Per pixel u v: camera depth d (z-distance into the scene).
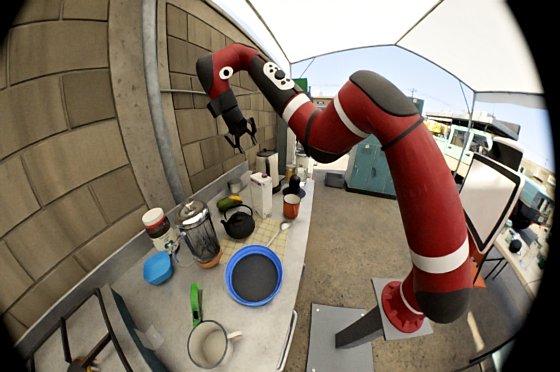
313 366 0.507
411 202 0.129
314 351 0.589
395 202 1.937
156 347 0.165
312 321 0.771
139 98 0.427
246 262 0.396
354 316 0.728
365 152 1.986
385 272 0.972
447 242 0.085
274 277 0.349
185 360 0.161
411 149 0.115
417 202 0.120
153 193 0.572
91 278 0.199
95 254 0.304
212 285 0.331
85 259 0.261
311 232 1.614
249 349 0.198
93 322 0.108
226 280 0.327
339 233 1.543
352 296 0.878
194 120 0.751
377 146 1.853
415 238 0.130
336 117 0.204
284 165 1.013
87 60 0.186
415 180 0.117
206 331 0.208
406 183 0.131
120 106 0.361
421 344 0.337
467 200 0.139
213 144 0.948
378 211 1.802
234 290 0.319
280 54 1.849
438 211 0.096
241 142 1.308
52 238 0.149
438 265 0.093
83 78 0.197
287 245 0.454
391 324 0.251
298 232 0.505
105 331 0.109
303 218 0.575
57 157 0.172
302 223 0.548
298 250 0.431
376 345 0.502
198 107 0.756
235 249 0.447
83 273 0.241
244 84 1.181
